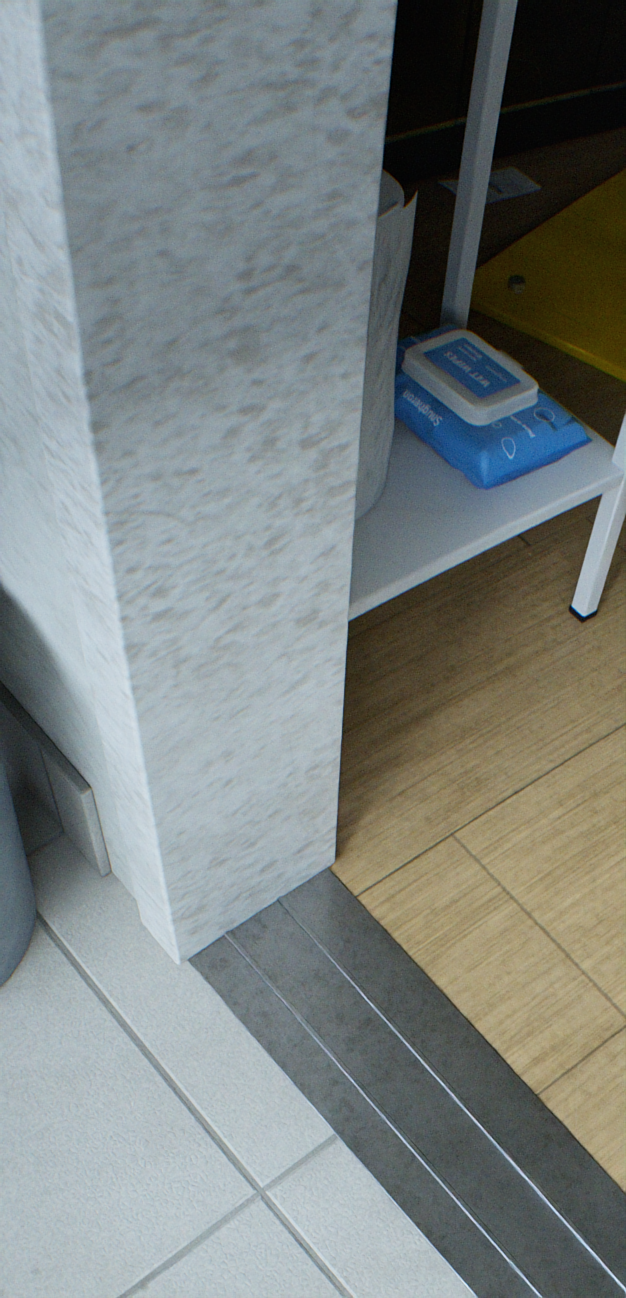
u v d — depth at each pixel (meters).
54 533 0.517
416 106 1.009
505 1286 0.766
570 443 0.788
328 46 0.326
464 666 0.927
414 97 0.998
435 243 1.128
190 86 0.311
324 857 0.831
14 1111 0.760
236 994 0.806
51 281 0.352
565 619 0.959
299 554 0.551
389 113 0.998
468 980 0.835
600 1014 0.840
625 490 0.830
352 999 0.816
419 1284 0.760
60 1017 0.785
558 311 1.090
